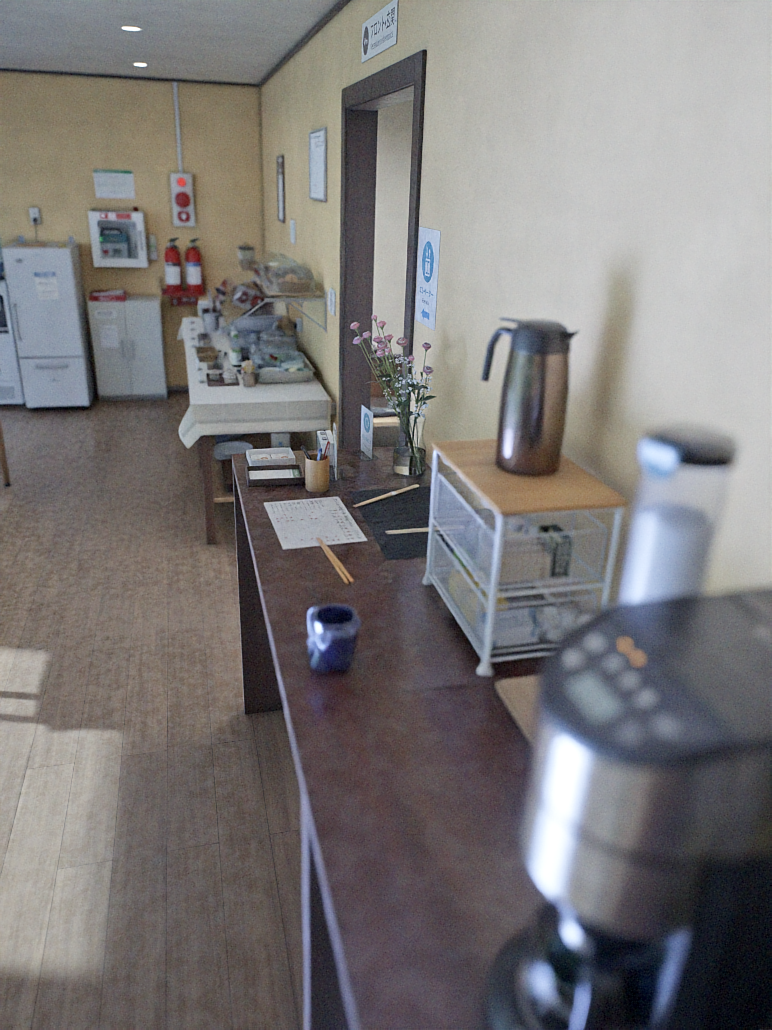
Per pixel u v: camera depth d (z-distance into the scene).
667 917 0.632
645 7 1.237
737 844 0.607
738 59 1.045
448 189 2.174
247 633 2.720
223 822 2.376
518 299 1.775
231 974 1.925
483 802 1.120
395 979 0.868
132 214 6.231
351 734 1.248
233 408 3.869
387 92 2.669
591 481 1.417
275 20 3.679
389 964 0.884
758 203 1.028
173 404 6.653
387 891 0.975
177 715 2.838
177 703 2.902
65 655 3.165
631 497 1.374
